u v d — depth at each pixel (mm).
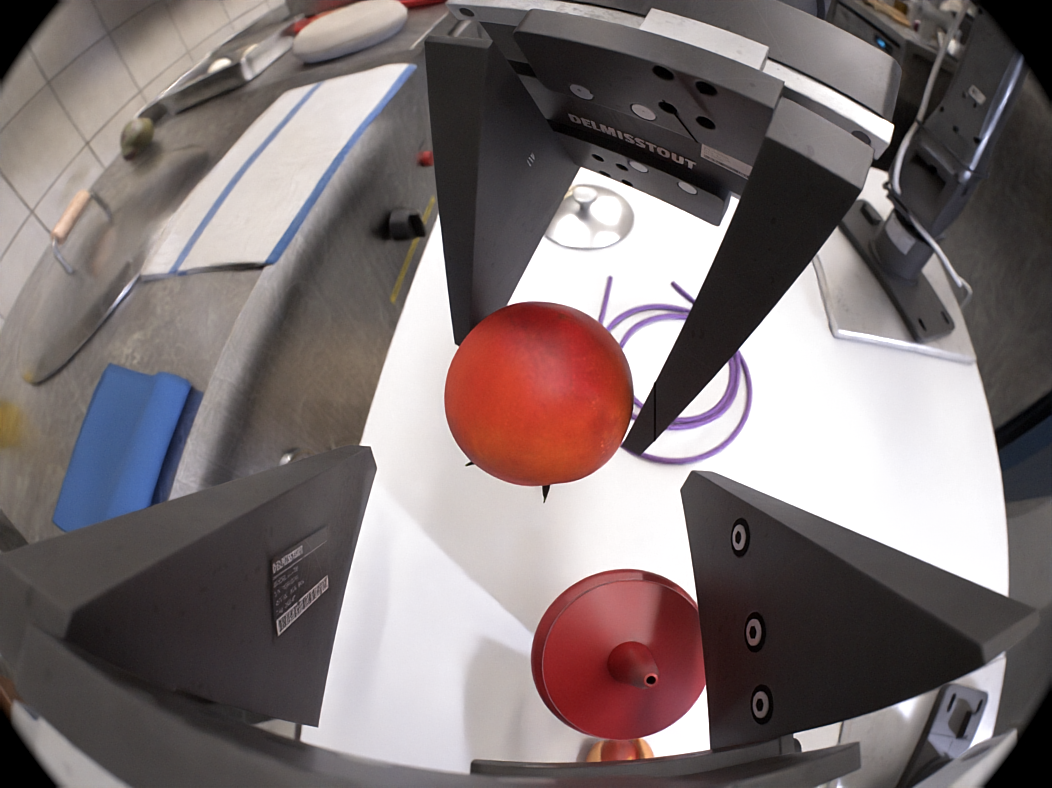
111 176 529
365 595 280
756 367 327
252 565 56
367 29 539
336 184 376
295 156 367
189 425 246
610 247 395
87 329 305
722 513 95
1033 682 512
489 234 119
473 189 103
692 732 217
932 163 215
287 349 346
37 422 274
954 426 277
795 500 277
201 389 257
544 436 111
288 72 590
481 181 102
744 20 56
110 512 202
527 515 297
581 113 101
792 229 66
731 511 90
